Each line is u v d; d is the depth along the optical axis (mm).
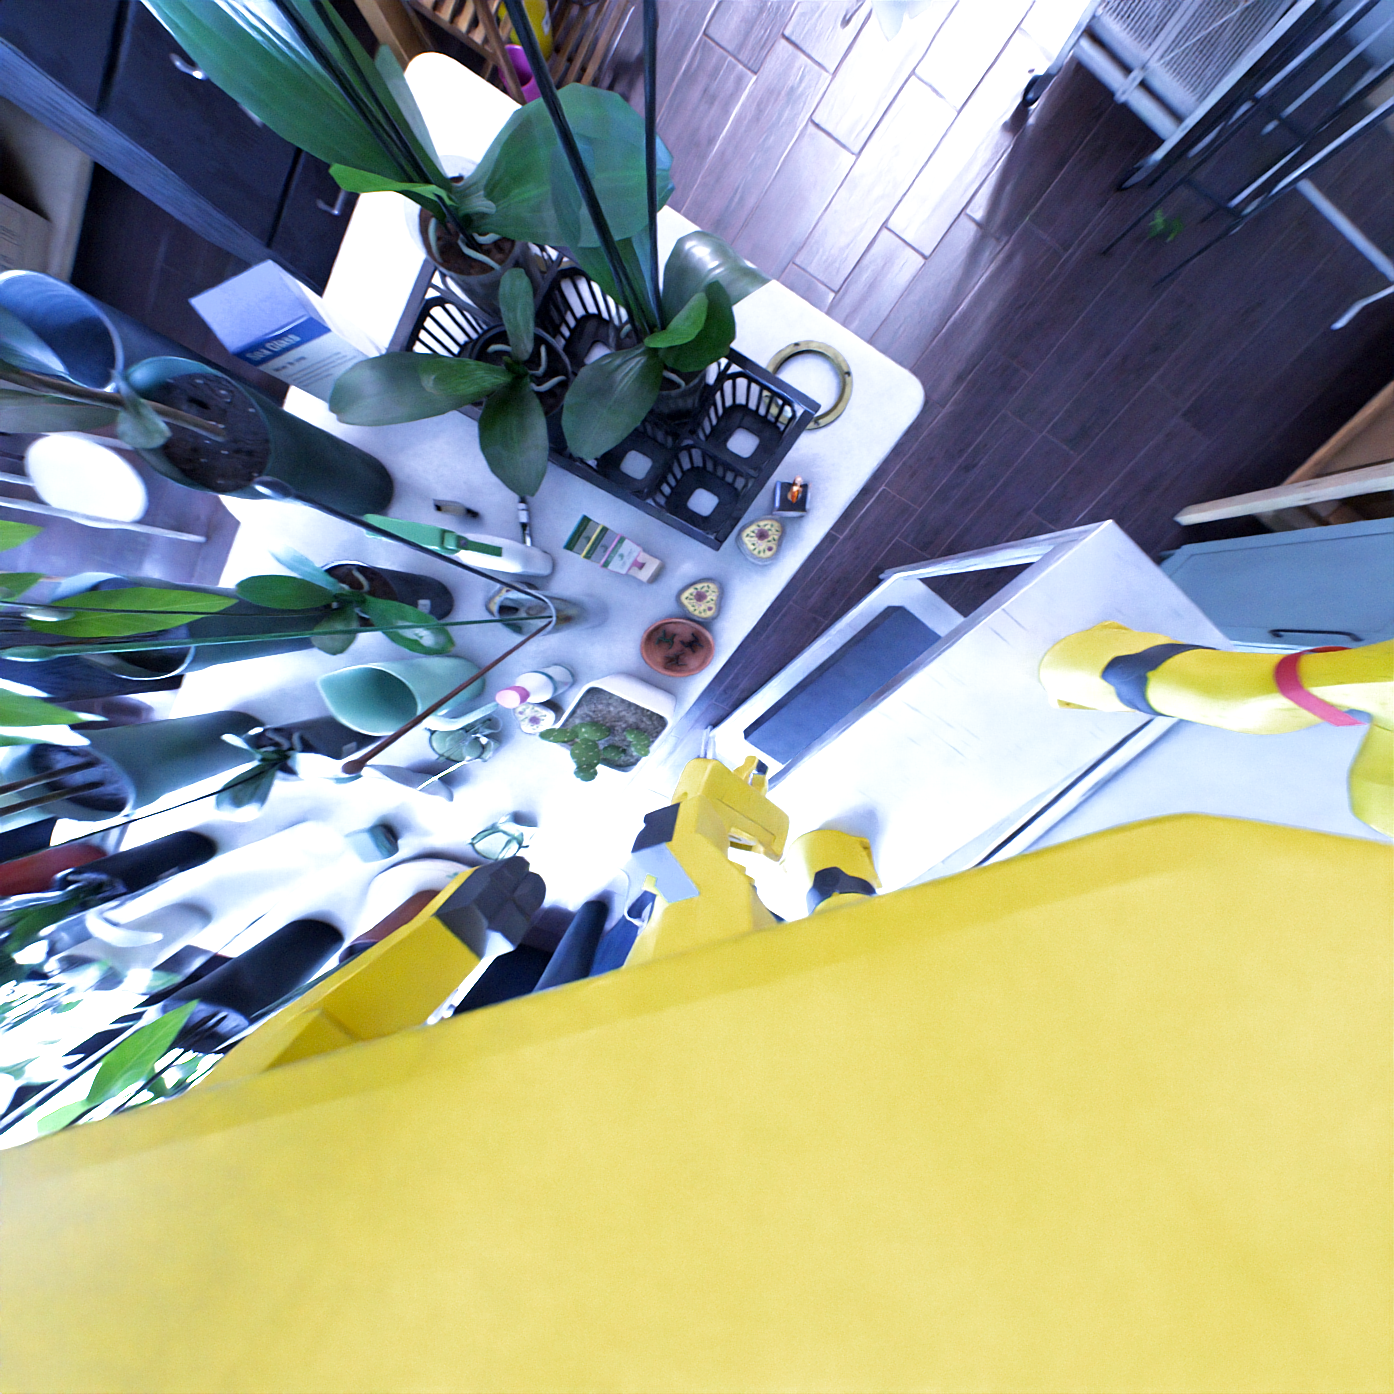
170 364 348
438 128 412
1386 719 292
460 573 553
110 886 577
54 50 519
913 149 957
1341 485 903
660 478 468
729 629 586
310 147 290
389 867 709
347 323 411
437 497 522
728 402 495
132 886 584
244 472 388
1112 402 1136
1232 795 1007
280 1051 51
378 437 499
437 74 400
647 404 352
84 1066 990
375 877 716
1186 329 1085
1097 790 1280
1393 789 282
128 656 437
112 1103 634
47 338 734
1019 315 1067
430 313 418
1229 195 998
